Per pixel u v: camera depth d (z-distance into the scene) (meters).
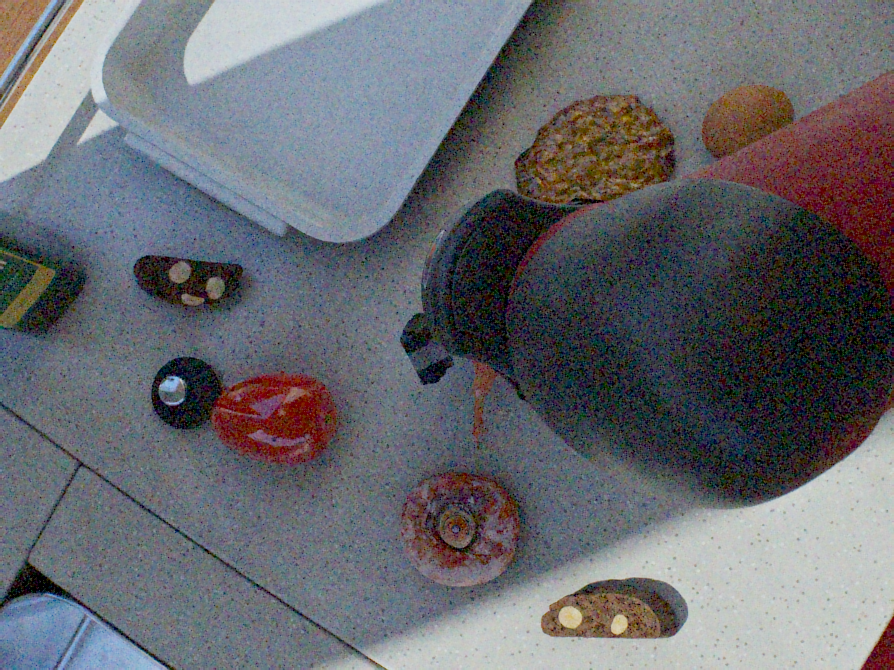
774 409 0.245
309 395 0.572
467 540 0.577
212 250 0.634
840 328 0.247
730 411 0.245
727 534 0.574
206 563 0.611
